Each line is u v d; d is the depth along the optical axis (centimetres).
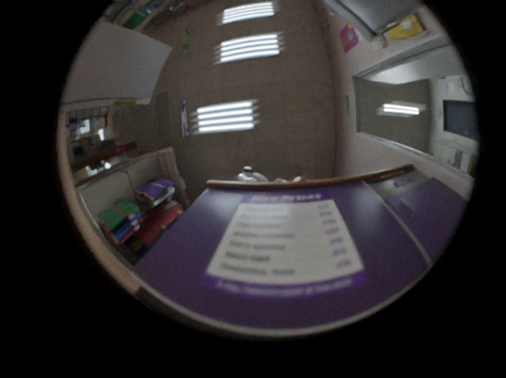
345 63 171.1
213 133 295.0
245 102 268.8
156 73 67.1
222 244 36.4
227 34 248.4
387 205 41.7
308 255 30.2
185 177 327.1
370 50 99.3
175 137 308.0
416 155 61.6
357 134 172.5
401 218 29.2
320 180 75.9
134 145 237.3
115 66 30.6
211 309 8.8
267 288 19.1
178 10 210.3
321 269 23.4
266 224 47.9
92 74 16.0
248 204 62.5
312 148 280.4
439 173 33.2
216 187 80.1
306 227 43.7
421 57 40.4
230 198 68.0
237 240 39.0
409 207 28.7
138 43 37.0
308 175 292.0
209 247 34.0
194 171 319.4
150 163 175.1
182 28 248.5
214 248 34.0
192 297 11.3
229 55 252.3
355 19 34.5
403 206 33.9
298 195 67.4
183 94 285.1
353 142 186.8
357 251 25.8
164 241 30.9
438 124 159.8
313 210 53.5
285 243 37.0
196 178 322.9
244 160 299.2
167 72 277.9
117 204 77.8
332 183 74.2
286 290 17.9
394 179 60.5
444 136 134.8
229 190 76.6
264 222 49.1
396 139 230.4
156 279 11.9
